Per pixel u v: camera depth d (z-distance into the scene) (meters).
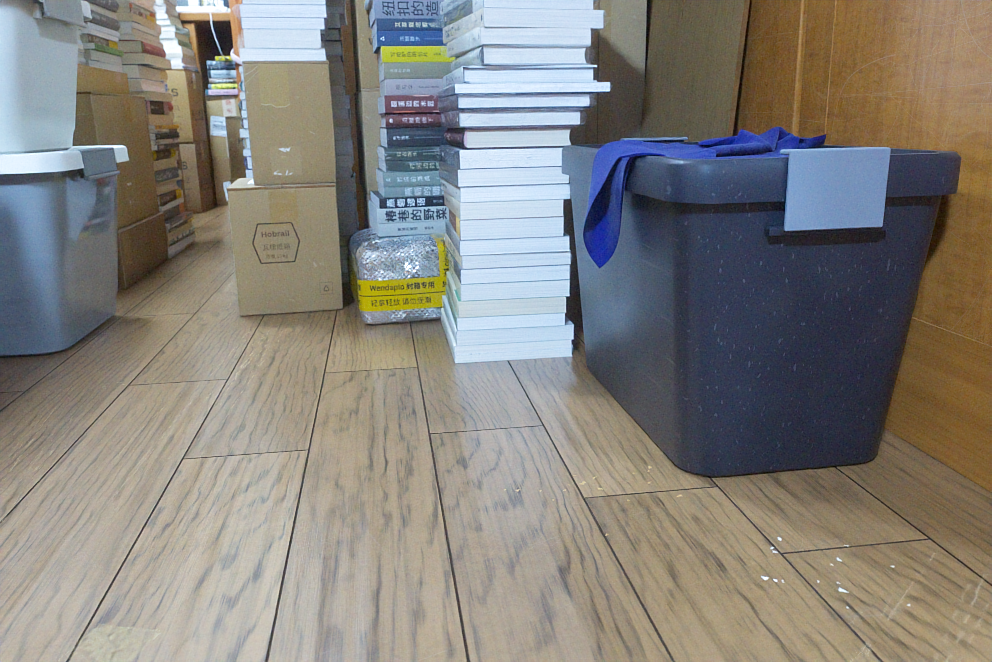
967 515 0.681
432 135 1.384
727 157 0.736
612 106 1.537
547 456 0.816
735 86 1.148
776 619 0.547
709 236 0.678
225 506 0.723
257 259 1.411
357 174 2.037
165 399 1.007
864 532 0.657
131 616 0.564
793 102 1.032
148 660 0.517
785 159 0.660
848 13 0.898
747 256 0.686
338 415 0.941
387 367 1.120
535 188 1.097
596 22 1.086
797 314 0.712
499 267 1.112
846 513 0.689
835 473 0.765
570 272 1.608
